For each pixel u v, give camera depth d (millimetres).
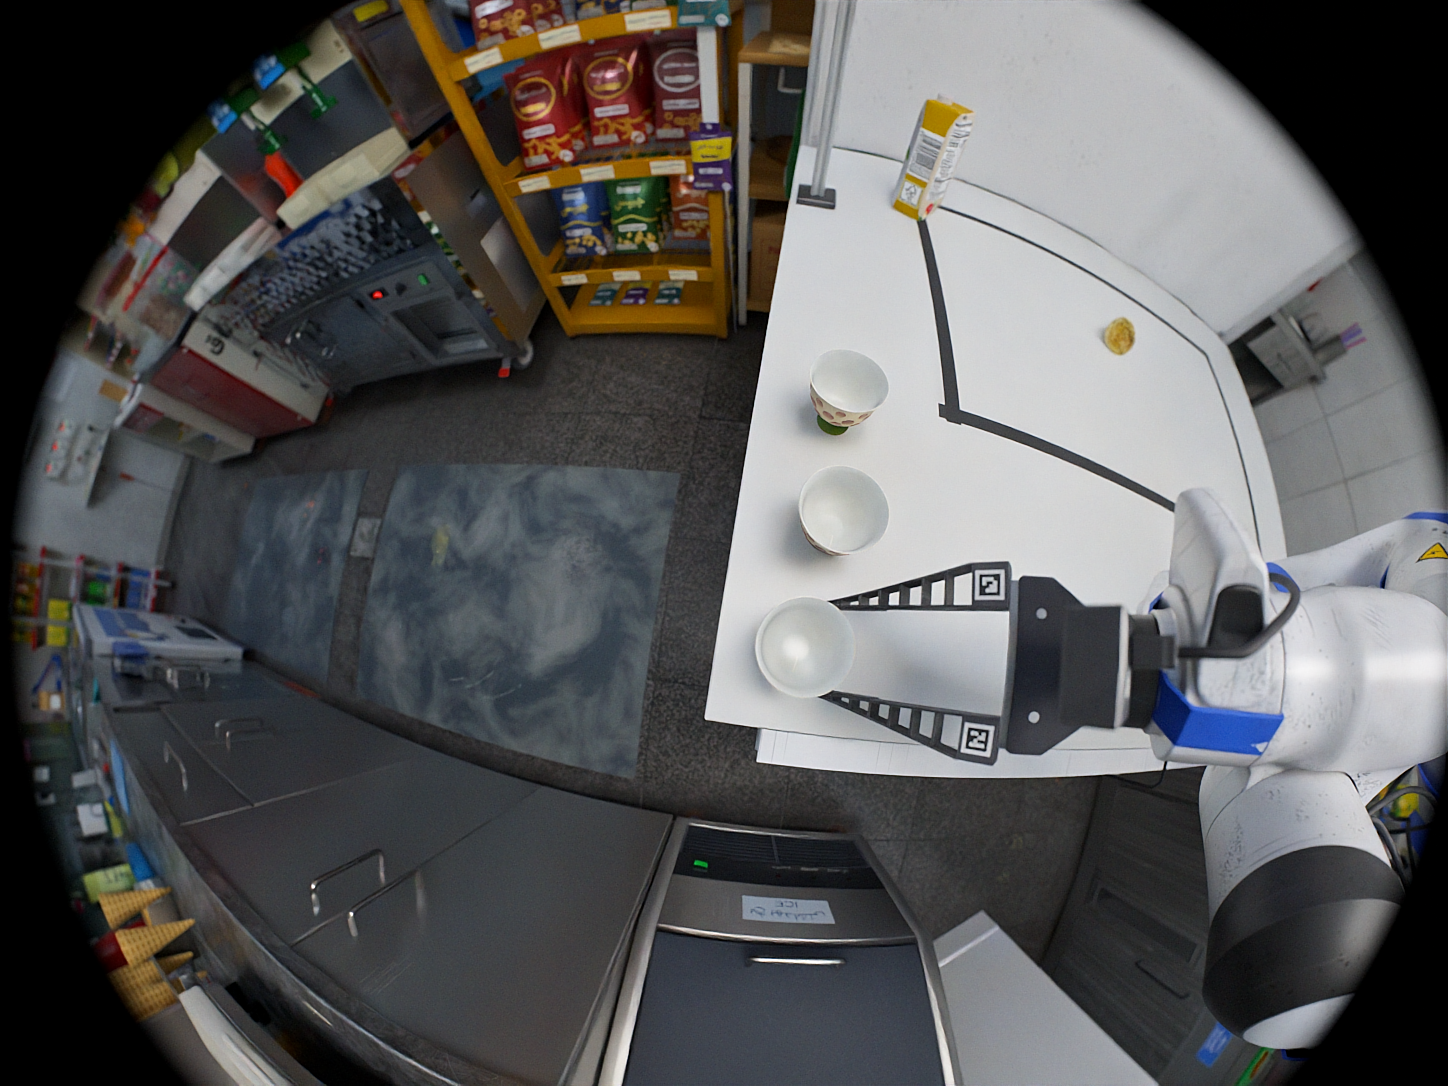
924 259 383
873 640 327
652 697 1038
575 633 1052
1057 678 158
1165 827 634
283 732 613
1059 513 340
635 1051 298
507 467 1111
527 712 1027
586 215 763
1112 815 850
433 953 284
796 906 573
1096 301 386
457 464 1118
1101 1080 235
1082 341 372
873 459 346
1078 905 871
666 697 1036
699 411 1129
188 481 1199
